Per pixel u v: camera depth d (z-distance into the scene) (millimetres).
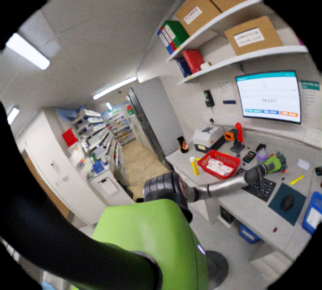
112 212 181
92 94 2114
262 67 341
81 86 1408
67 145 1423
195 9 265
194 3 225
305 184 155
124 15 434
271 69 289
